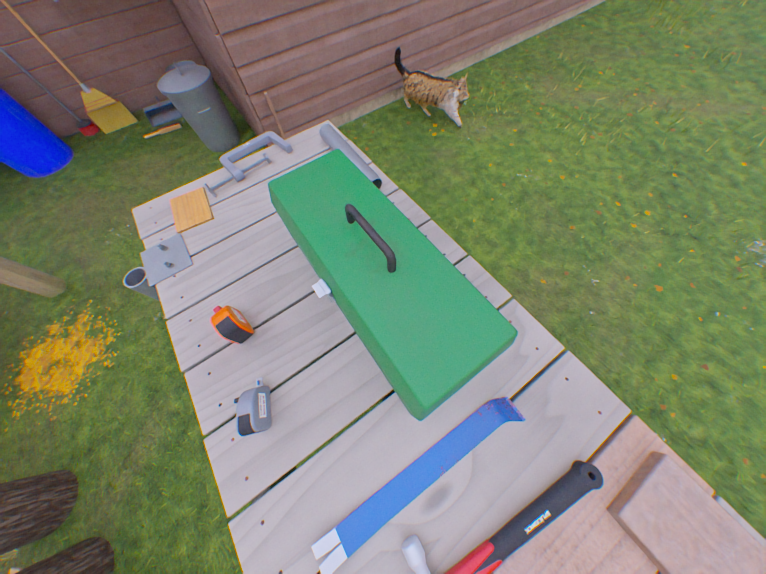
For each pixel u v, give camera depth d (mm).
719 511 363
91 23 1912
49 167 2014
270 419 458
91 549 949
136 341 1374
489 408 453
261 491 420
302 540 389
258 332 542
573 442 429
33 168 1966
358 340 524
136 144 2163
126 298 1496
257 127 1849
